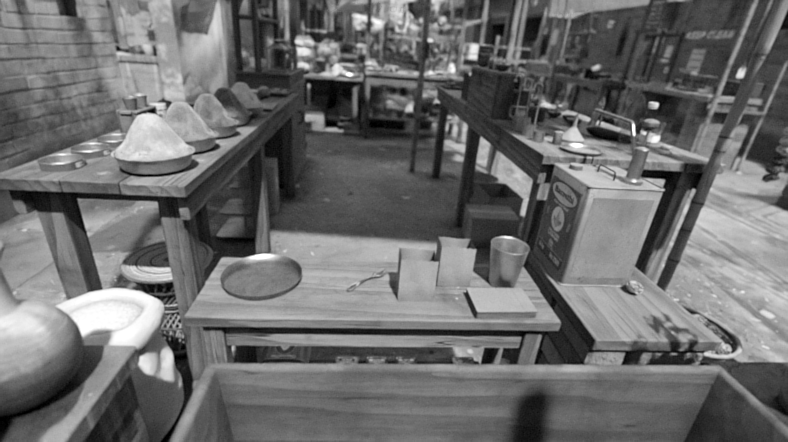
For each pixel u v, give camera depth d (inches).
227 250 88.42
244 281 39.48
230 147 55.37
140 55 178.02
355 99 196.49
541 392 29.81
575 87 290.55
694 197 56.76
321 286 40.08
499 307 37.23
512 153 67.00
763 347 70.59
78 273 46.99
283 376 27.76
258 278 40.14
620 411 30.87
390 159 166.48
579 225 46.36
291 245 92.59
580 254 47.96
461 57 209.05
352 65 207.07
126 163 41.08
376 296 38.95
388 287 40.68
